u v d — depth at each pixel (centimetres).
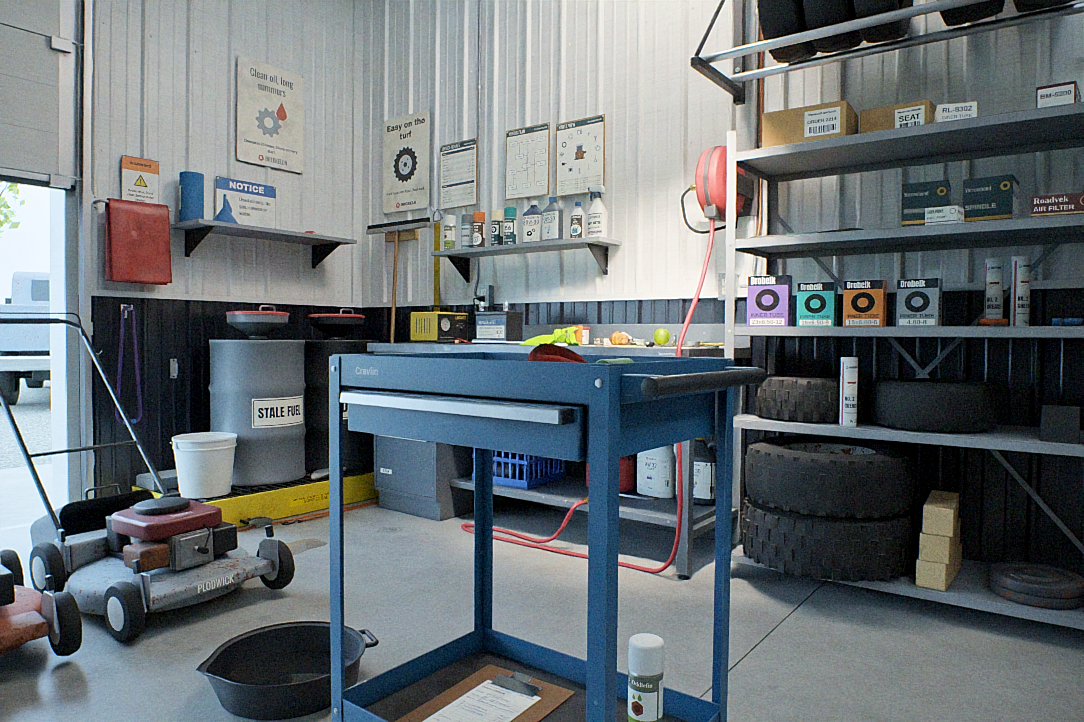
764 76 285.5
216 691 167.8
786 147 248.7
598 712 100.0
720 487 134.9
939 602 240.2
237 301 391.3
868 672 189.4
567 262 363.7
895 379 252.7
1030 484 244.5
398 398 120.5
